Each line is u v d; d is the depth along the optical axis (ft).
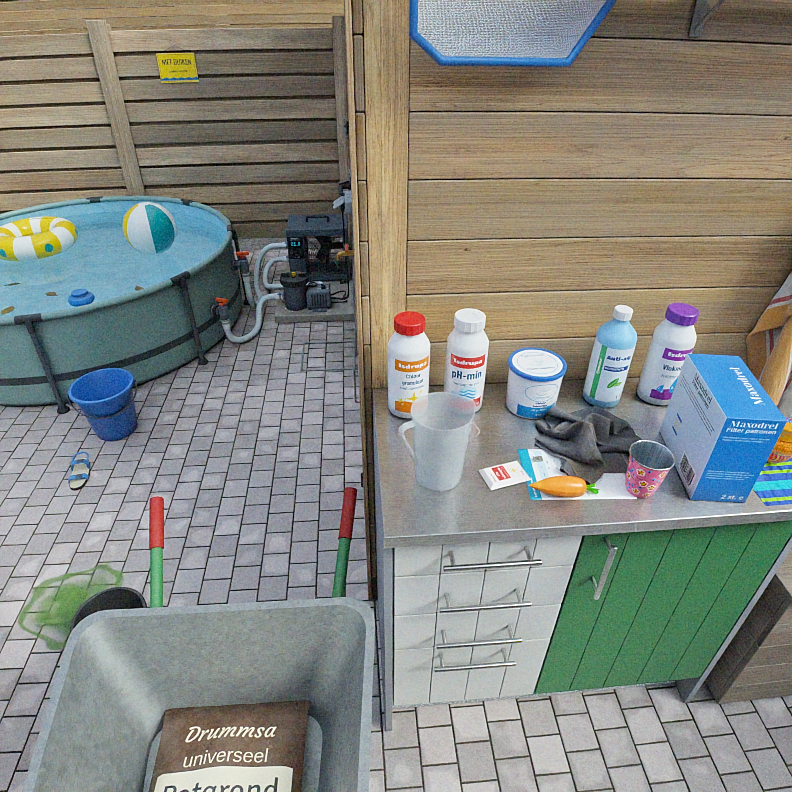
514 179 3.706
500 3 3.071
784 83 3.455
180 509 7.343
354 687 3.706
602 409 4.188
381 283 4.061
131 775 3.742
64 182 12.878
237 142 12.771
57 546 6.822
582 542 3.731
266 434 8.592
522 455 3.926
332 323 11.419
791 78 3.439
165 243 10.670
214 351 10.531
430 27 3.152
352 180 3.583
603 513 3.496
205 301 10.019
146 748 3.976
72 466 7.827
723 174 3.775
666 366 4.187
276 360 10.285
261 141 12.802
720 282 4.268
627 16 3.186
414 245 3.912
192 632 3.987
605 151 3.632
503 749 5.017
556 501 3.578
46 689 5.406
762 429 3.214
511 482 3.688
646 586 4.088
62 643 5.794
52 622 5.989
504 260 4.029
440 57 3.065
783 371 4.341
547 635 4.369
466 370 4.044
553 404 4.241
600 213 3.877
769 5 3.193
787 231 4.058
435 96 3.367
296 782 3.676
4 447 8.295
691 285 4.264
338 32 11.553
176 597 6.273
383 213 3.764
